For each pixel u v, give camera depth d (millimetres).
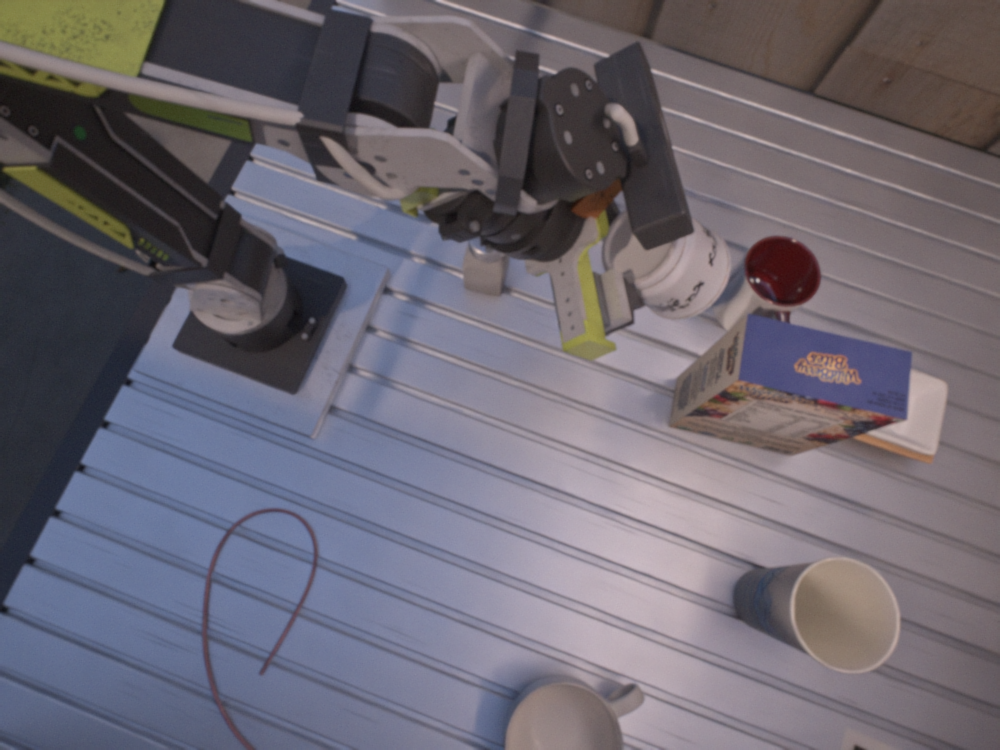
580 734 615
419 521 669
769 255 701
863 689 641
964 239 779
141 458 676
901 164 804
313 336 685
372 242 764
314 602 645
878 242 774
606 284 439
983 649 656
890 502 692
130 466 674
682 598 659
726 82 828
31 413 1432
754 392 531
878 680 644
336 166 326
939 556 678
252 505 668
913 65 743
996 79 722
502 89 336
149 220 449
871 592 536
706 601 670
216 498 668
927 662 650
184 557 652
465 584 654
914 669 648
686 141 802
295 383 671
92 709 623
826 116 819
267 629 637
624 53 378
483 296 738
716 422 643
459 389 708
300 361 678
